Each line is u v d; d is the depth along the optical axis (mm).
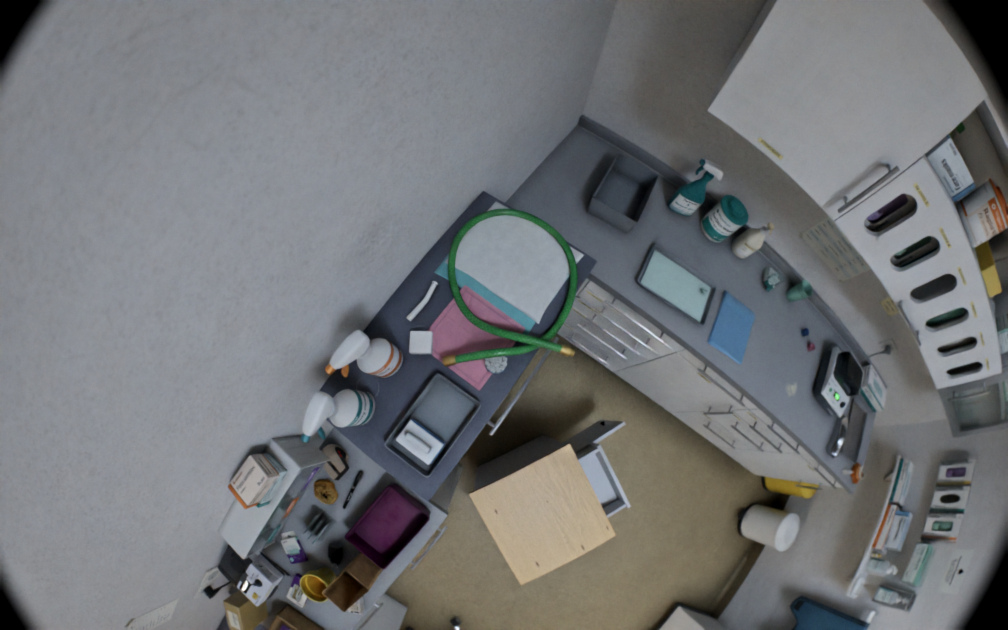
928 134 160
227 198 255
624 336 1281
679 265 1026
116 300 178
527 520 1104
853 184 401
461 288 766
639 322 1109
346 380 703
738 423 1206
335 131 328
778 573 1176
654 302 989
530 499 1125
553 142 1074
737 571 1485
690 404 1400
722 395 1116
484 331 741
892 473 761
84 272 133
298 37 199
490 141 688
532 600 1481
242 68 177
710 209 1094
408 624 1406
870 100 240
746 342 964
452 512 1612
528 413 1764
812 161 452
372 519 832
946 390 367
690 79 733
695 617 1237
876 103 233
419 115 437
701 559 1535
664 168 1090
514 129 747
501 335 707
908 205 314
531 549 1074
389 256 642
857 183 390
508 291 767
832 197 469
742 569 1465
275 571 613
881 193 349
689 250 1045
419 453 644
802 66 312
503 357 691
